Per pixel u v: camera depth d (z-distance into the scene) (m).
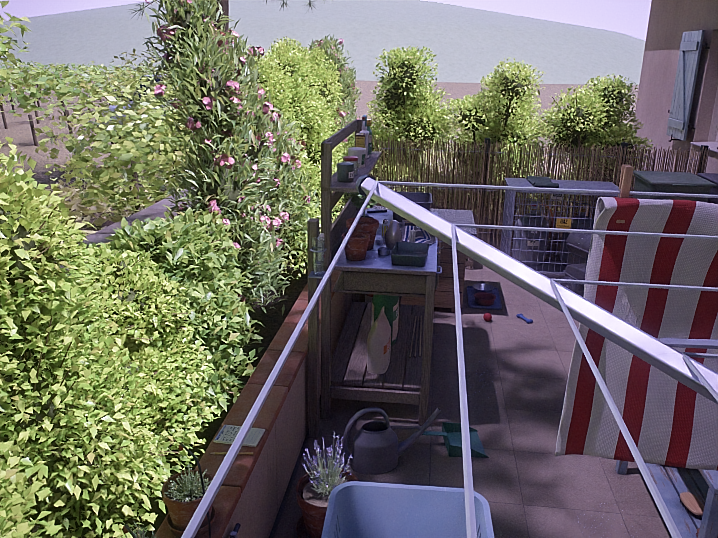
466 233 0.730
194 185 3.737
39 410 1.858
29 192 1.746
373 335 3.353
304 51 6.386
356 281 3.161
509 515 2.680
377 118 6.730
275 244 4.448
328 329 3.203
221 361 3.197
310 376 3.091
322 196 2.998
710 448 0.901
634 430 0.908
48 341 1.881
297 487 2.488
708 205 0.788
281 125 4.561
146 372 2.500
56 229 2.012
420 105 6.278
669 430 0.899
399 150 6.575
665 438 0.904
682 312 0.851
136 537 1.391
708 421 0.890
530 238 5.603
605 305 0.857
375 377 3.389
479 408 3.497
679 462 0.912
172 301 2.756
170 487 1.859
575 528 2.613
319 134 5.916
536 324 4.630
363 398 3.310
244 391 2.613
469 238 0.724
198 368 3.042
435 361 4.030
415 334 3.928
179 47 3.680
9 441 1.820
